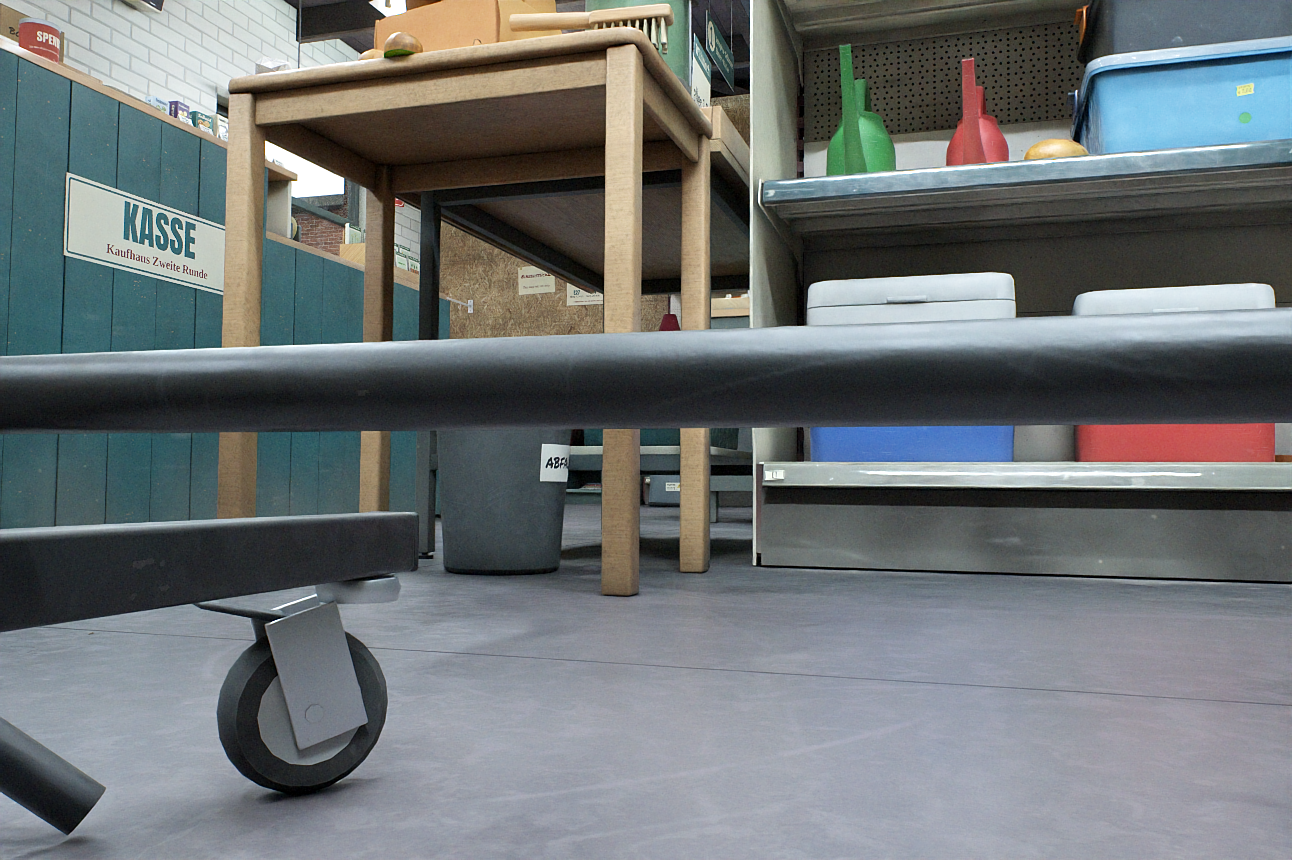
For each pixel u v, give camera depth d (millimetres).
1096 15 1941
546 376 234
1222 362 194
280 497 3291
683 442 1760
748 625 1111
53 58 2567
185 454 2898
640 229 1430
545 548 1708
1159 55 1729
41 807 426
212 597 405
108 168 2647
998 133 2000
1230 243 2079
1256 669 866
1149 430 1781
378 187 1965
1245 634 1071
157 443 2800
